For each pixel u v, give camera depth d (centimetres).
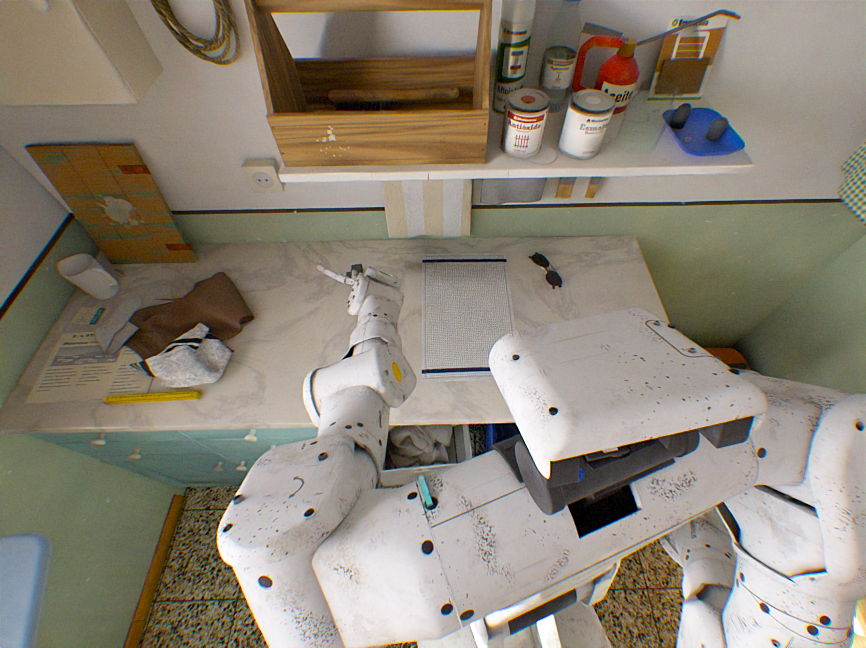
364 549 26.8
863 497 30.6
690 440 25.4
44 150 100.5
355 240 132.2
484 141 74.1
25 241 106.7
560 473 20.7
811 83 92.8
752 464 30.5
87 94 77.4
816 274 152.3
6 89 76.3
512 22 72.9
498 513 27.4
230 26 80.2
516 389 23.1
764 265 147.2
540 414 20.5
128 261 125.0
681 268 147.8
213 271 124.3
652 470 28.7
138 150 103.4
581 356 23.6
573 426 19.0
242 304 113.5
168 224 116.1
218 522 163.7
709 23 81.9
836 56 88.0
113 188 107.9
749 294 162.2
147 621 145.8
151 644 142.1
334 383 53.5
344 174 77.0
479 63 72.7
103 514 129.4
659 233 132.4
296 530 26.7
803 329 158.3
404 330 111.9
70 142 101.2
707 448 30.0
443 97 83.8
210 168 108.3
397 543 26.6
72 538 118.4
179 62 86.3
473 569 26.0
